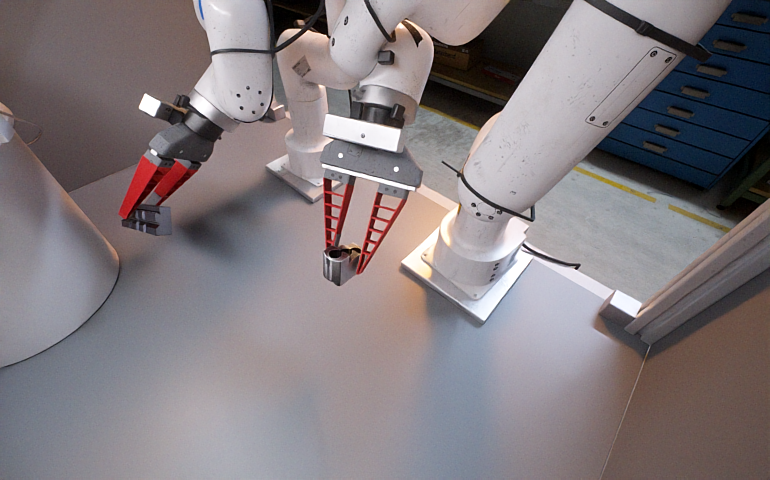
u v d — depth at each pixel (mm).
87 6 603
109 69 671
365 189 747
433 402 453
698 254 1605
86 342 503
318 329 522
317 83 590
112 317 531
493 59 2750
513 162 286
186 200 715
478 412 446
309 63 556
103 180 756
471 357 496
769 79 1509
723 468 249
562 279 592
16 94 594
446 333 520
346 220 682
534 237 1664
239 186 748
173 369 478
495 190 314
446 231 545
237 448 415
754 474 224
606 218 1761
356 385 467
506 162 290
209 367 480
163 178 549
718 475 249
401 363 488
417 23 328
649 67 208
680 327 458
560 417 443
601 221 1746
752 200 1710
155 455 409
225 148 846
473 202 341
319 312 542
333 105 2540
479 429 432
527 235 1672
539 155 271
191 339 508
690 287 422
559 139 257
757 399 261
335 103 2561
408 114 388
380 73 370
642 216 1775
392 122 391
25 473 395
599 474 402
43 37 583
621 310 513
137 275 585
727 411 281
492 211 336
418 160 2083
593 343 513
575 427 436
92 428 427
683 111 1754
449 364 488
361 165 408
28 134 632
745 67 1536
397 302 556
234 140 871
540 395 461
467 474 400
